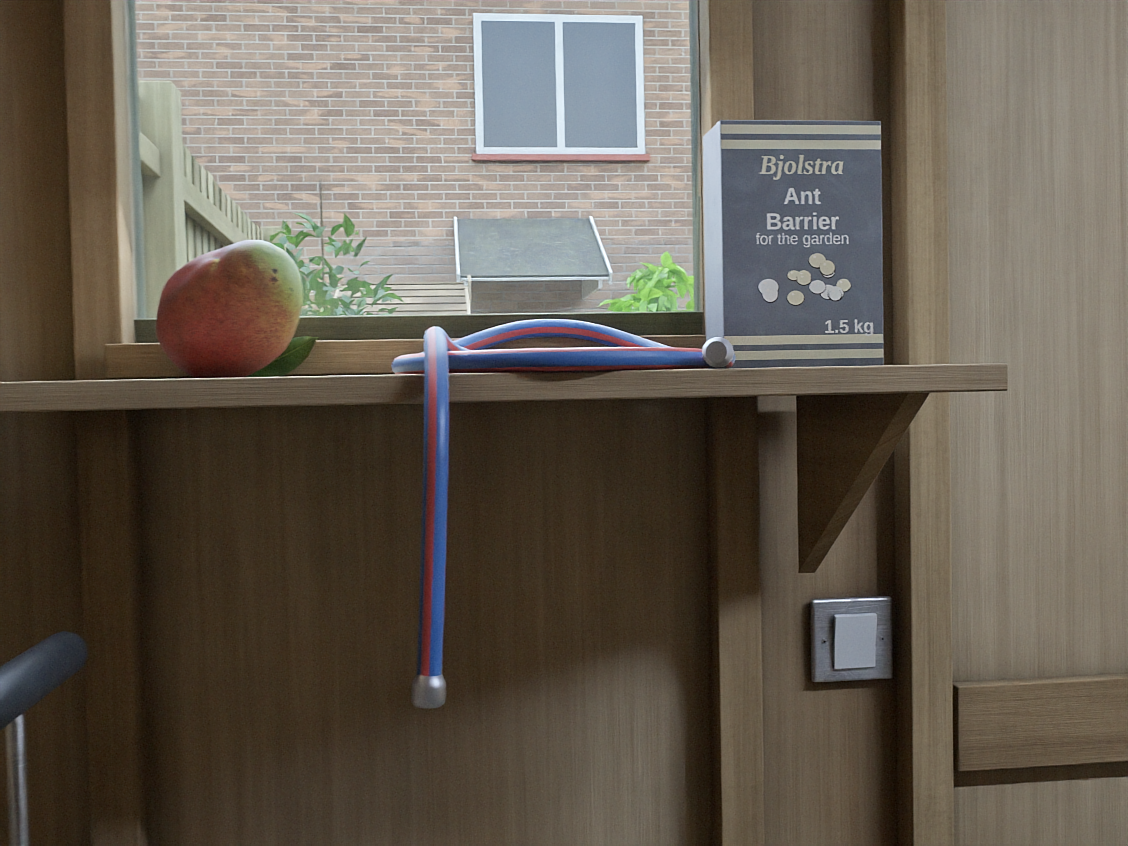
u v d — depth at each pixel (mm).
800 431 1051
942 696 1091
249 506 1052
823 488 991
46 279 1026
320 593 1062
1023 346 1134
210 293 848
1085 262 1138
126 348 945
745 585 1066
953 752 1129
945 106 1074
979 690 1119
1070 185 1134
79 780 1043
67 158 1025
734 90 1051
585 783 1095
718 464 1060
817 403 1001
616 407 1087
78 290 992
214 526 1049
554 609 1087
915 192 1073
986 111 1122
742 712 1070
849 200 909
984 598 1137
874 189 911
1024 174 1128
